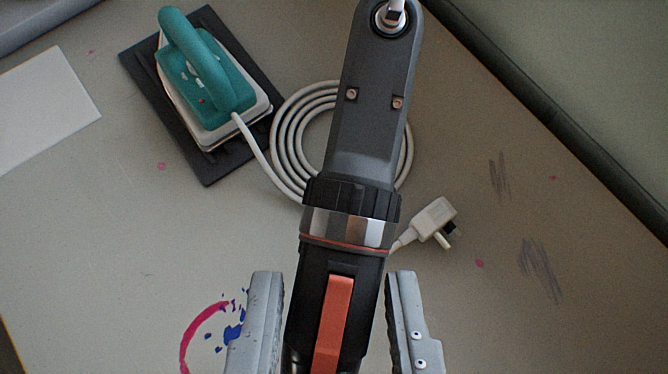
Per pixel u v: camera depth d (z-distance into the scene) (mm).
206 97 476
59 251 487
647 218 510
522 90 563
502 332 448
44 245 490
